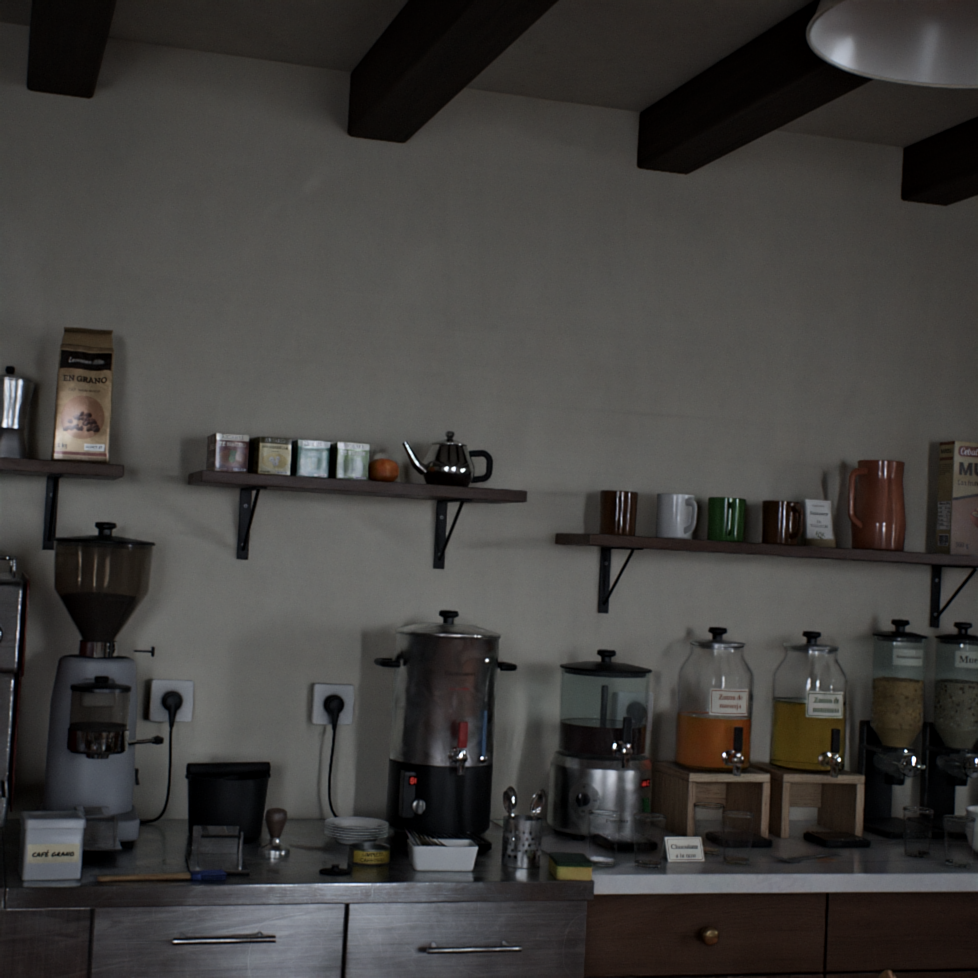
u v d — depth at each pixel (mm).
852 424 3813
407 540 3493
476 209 3559
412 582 3494
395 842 3184
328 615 3440
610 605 3625
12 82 3278
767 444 3747
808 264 3791
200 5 3105
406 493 3267
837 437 3801
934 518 3870
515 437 3570
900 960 3167
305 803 3414
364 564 3465
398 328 3500
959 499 3750
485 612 3540
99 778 3036
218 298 3388
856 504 3688
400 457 3494
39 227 3286
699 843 3169
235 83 3408
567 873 2898
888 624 3827
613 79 3439
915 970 3191
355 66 3439
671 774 3491
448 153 3541
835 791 3617
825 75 2917
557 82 3480
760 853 3277
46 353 3286
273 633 3405
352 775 3445
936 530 3803
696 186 3711
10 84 3276
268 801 3392
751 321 3745
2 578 2783
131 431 3332
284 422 3423
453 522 3407
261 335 3413
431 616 3505
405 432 3499
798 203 3785
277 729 3402
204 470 3151
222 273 3392
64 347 3160
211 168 3389
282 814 2981
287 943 2772
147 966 2704
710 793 3604
